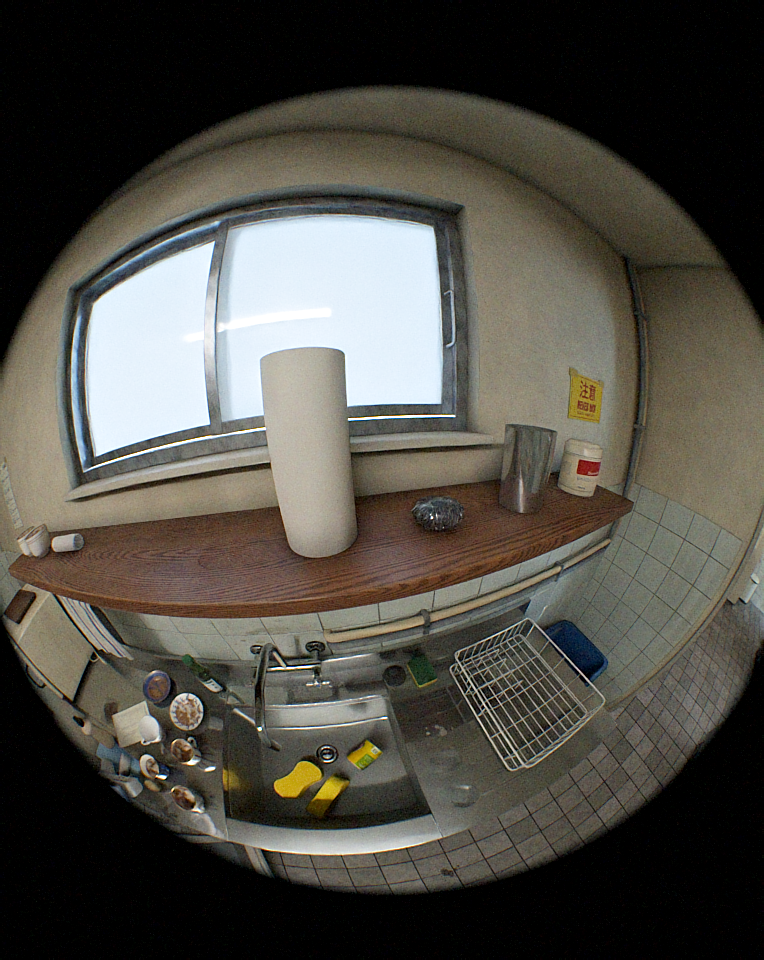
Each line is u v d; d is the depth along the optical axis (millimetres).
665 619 473
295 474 222
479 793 210
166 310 252
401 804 278
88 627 195
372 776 385
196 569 222
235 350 326
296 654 558
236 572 228
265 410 209
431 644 652
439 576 234
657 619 518
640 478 686
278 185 151
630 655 606
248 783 235
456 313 384
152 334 261
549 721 354
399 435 420
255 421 380
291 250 272
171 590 182
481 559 251
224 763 231
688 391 366
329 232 271
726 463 245
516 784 205
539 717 379
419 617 574
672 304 265
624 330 454
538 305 371
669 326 336
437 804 200
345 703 513
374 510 375
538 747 290
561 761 220
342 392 226
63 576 114
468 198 232
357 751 446
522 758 275
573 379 462
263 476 374
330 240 281
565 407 489
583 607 999
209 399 338
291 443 211
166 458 337
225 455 339
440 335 410
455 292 365
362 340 383
